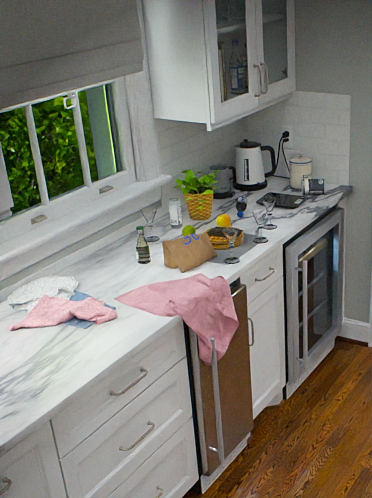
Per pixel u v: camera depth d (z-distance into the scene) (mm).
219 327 2787
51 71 2564
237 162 3716
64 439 2200
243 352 3055
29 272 2771
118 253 3053
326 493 3103
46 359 2311
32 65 2492
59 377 2217
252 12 3174
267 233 3226
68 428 2207
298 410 3636
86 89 2891
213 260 2974
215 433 2983
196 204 3330
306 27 3525
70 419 2218
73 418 2230
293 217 3397
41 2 2473
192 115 3123
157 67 3093
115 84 3032
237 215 3393
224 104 3133
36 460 2120
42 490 2172
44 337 2435
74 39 2632
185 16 2928
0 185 2146
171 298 2673
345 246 3977
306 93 3670
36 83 2516
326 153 3769
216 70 3021
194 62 3003
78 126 2894
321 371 3950
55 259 2881
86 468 2341
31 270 2778
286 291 3390
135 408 2502
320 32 3505
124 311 2591
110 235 3136
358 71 3508
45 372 2243
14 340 2421
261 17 3249
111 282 2805
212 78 3008
